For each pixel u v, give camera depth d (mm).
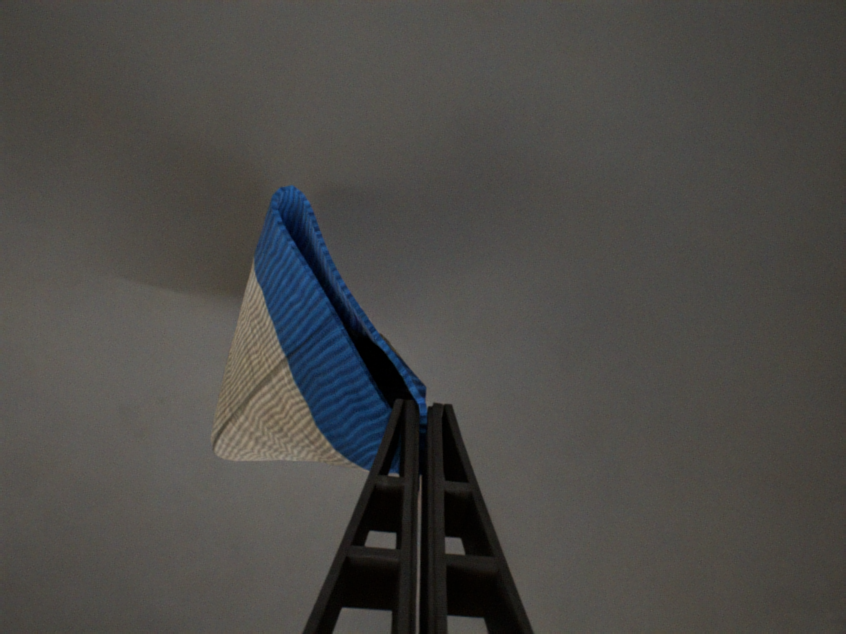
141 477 401
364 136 421
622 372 507
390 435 126
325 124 412
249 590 431
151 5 373
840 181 556
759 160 525
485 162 449
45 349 376
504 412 477
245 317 185
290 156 407
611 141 479
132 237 384
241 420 190
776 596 589
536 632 509
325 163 415
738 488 559
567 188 472
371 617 462
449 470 131
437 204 442
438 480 118
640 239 498
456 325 457
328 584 97
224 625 429
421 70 428
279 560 435
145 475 402
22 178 362
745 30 506
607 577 525
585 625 524
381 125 423
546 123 461
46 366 377
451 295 453
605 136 477
